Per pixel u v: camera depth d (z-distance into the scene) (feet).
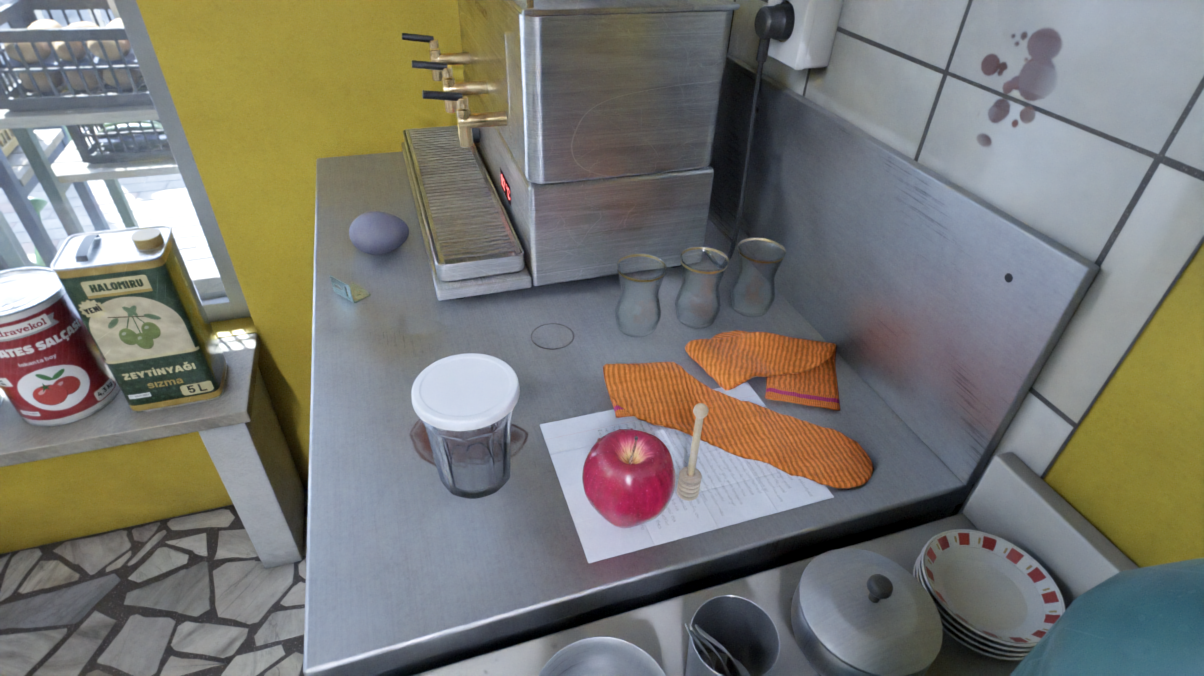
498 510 1.907
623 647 1.520
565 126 2.391
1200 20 1.312
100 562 4.930
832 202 2.431
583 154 2.479
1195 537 1.487
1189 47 1.337
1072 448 1.734
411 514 1.885
